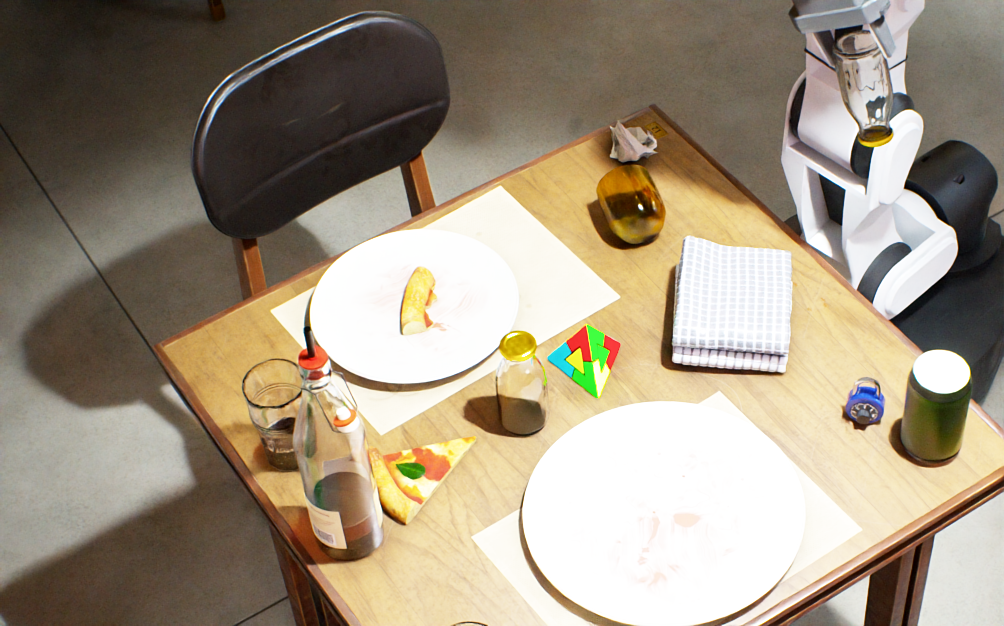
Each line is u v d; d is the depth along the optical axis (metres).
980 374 3.282
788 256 2.500
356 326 2.506
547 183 2.680
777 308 2.430
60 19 4.154
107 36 4.106
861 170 2.903
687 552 2.273
